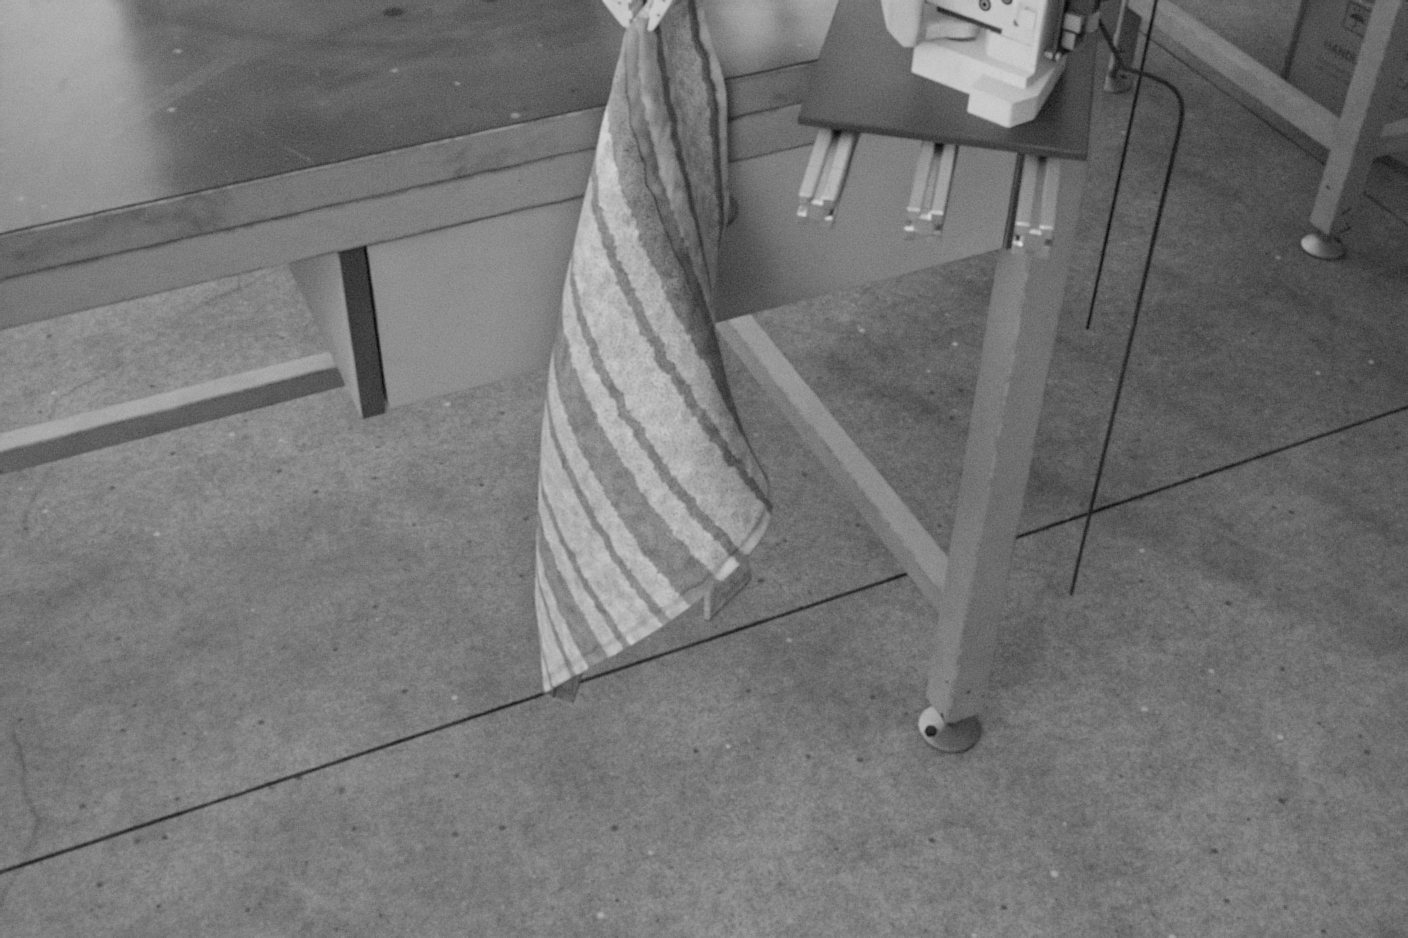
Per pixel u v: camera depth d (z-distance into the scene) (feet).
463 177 3.201
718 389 3.454
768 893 4.824
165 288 3.068
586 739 5.238
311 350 6.702
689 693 5.388
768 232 3.640
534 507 6.034
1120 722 5.329
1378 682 5.475
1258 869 4.915
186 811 5.013
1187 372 6.702
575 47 3.407
